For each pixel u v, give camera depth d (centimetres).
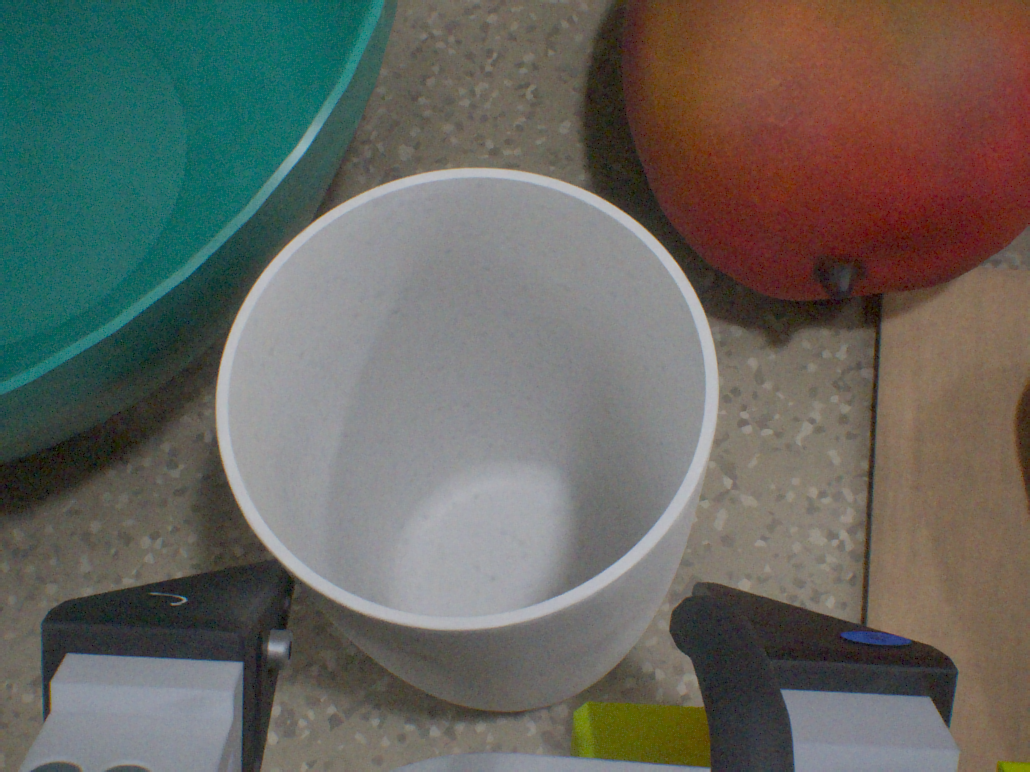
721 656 8.4
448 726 33.5
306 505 29.4
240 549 35.4
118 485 36.3
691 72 31.5
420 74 40.4
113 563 35.5
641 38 33.5
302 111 36.9
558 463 34.7
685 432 27.7
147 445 36.6
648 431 30.7
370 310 28.8
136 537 35.7
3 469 36.6
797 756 19.0
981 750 32.2
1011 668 32.8
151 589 22.3
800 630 22.0
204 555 35.4
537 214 26.8
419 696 33.8
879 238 31.2
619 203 38.5
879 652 20.7
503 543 34.7
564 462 34.6
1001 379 35.5
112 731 18.9
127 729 19.0
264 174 36.9
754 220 31.8
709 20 31.3
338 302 27.9
